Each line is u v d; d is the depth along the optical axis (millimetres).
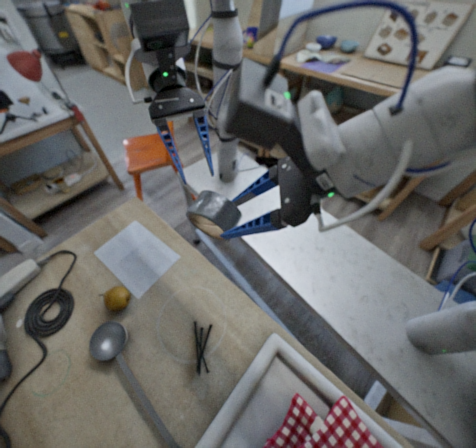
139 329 540
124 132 2602
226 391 462
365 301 667
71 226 1740
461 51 1290
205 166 1087
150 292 597
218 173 1008
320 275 721
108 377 481
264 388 438
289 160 277
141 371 486
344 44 1525
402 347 590
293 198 244
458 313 475
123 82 3473
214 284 607
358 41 1583
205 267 640
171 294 592
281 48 154
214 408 445
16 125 1252
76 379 480
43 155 1798
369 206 188
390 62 1434
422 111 160
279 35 1443
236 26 592
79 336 533
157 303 578
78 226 1738
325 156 169
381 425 425
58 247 693
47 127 1328
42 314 561
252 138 175
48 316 563
